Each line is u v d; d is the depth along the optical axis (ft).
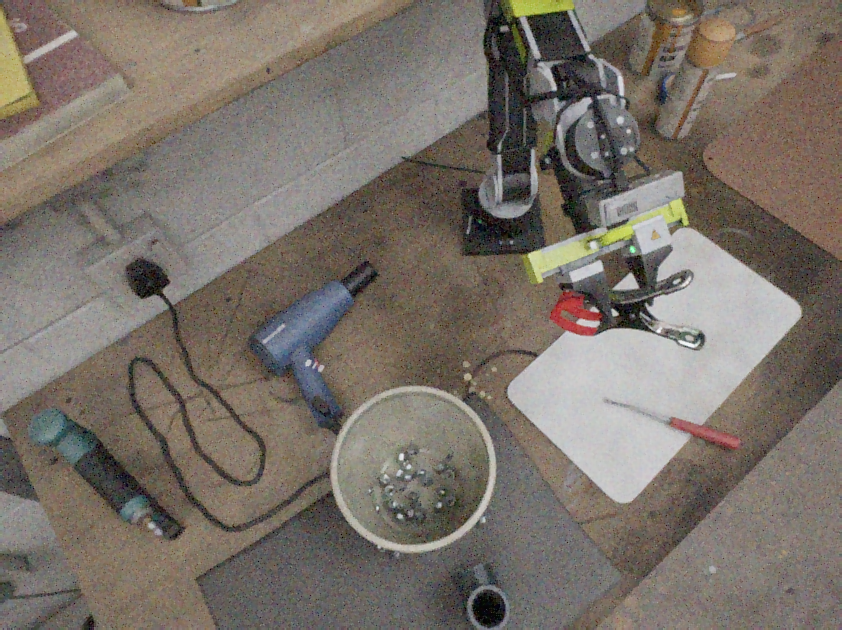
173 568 2.656
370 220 3.539
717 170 3.617
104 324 3.118
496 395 2.992
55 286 2.744
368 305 3.264
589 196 1.956
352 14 1.694
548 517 2.701
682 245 3.361
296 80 2.800
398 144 3.655
